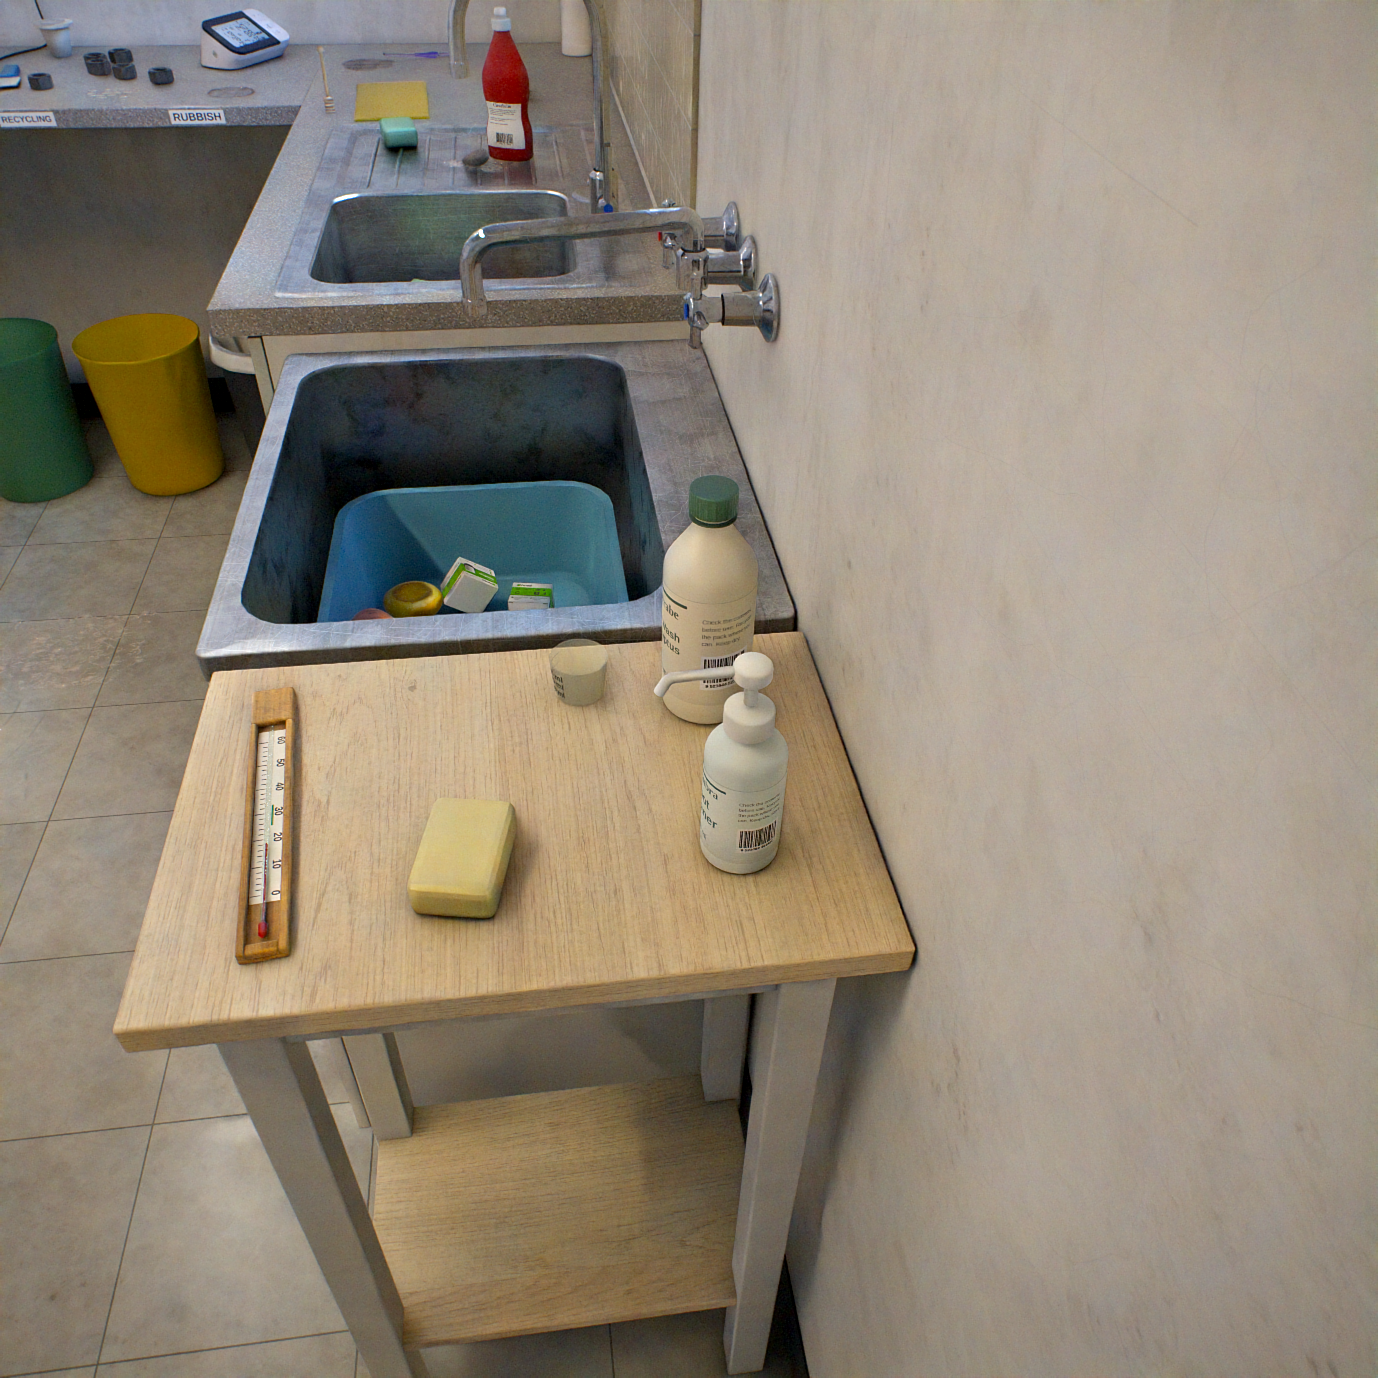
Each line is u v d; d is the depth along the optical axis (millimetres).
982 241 545
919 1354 794
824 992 807
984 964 613
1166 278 391
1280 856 353
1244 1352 392
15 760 2052
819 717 893
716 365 1342
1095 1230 502
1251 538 355
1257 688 358
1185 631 396
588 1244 1211
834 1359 1086
